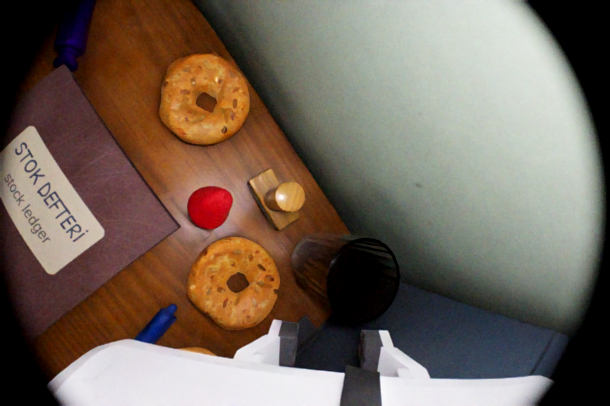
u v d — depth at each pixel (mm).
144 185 221
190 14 256
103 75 229
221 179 265
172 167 250
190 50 256
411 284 282
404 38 123
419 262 242
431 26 109
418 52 123
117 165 214
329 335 272
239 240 251
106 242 210
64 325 213
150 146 244
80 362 87
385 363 127
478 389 89
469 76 110
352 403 81
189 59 231
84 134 205
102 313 226
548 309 146
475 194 147
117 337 229
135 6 237
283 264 285
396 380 97
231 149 269
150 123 244
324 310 300
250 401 85
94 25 224
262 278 251
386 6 119
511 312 178
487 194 141
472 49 102
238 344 267
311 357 258
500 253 157
